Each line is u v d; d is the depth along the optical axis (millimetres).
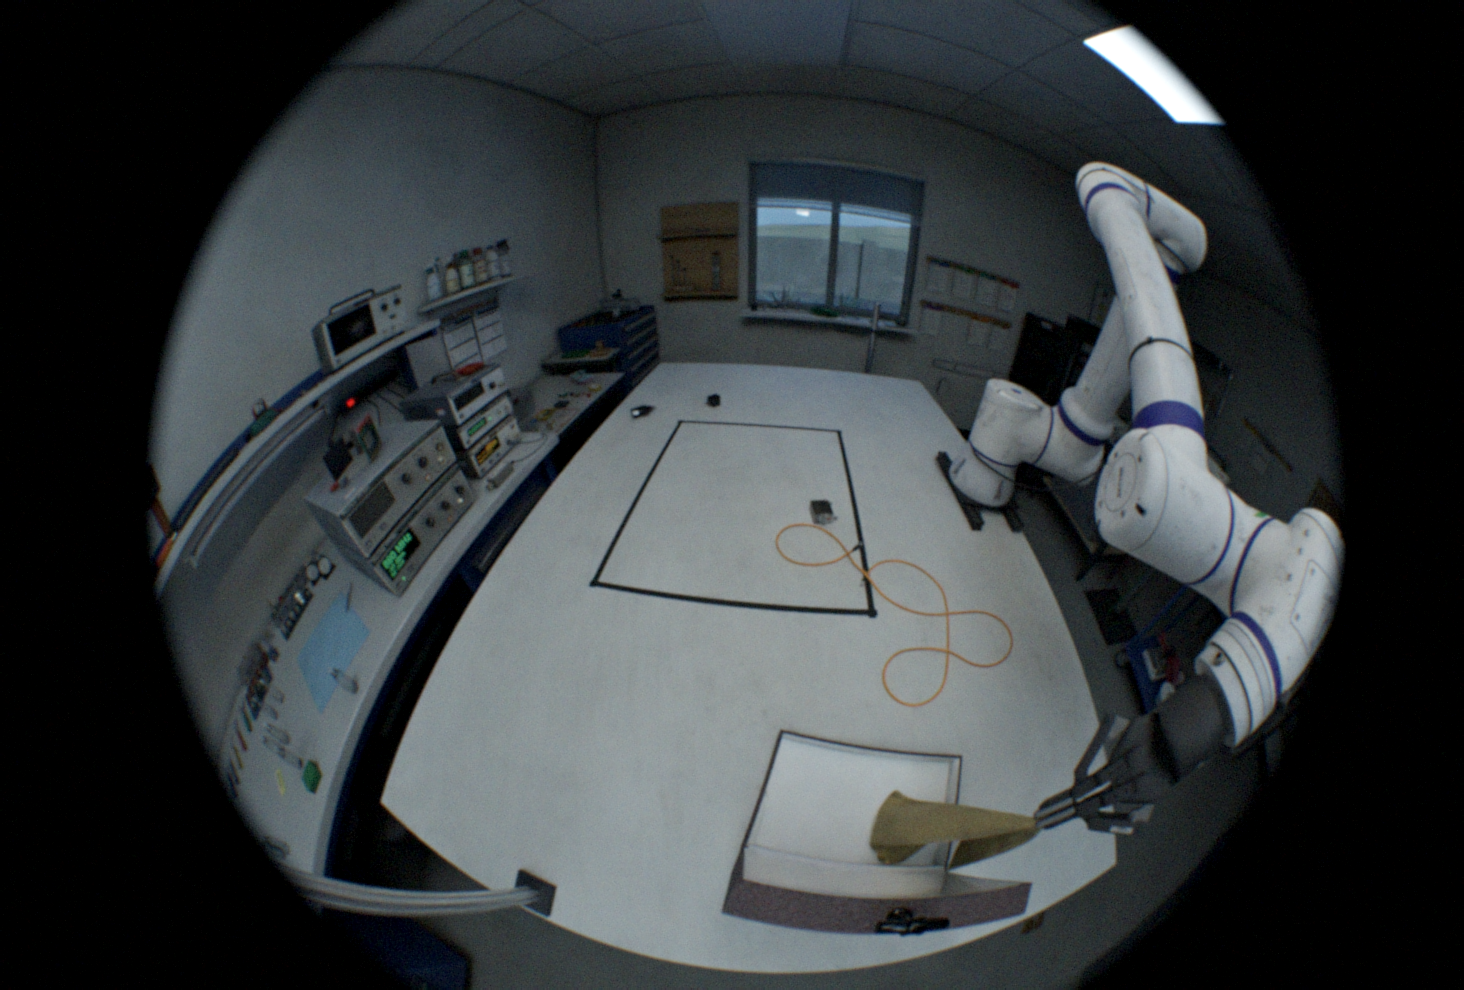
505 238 1220
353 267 486
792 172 1659
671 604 615
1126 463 168
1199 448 110
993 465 737
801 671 515
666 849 290
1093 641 1150
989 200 1485
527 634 537
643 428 1123
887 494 866
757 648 550
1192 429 115
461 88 411
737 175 1732
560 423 1334
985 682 463
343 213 323
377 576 452
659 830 312
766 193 1775
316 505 357
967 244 1752
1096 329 1364
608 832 299
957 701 446
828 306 2287
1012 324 2023
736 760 403
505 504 857
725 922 205
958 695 454
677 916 208
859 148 1486
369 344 554
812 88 1173
